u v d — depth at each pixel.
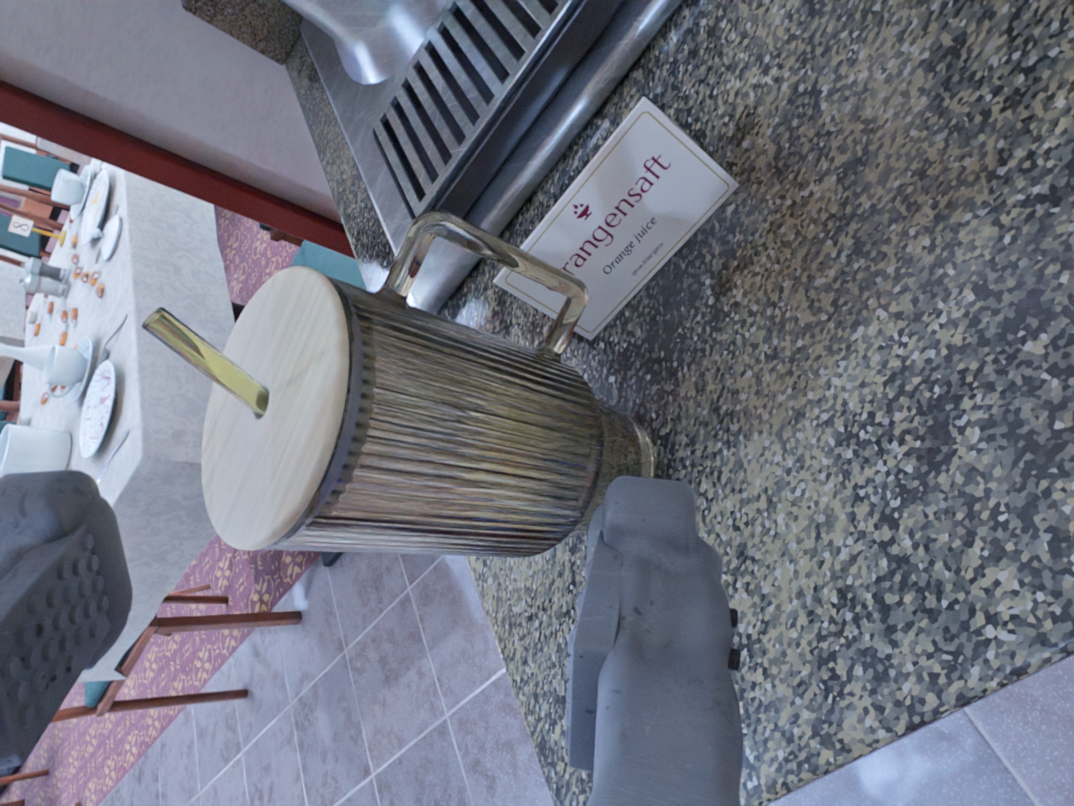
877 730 0.176
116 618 0.122
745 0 0.250
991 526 0.167
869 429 0.191
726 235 0.236
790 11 0.235
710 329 0.233
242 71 0.594
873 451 0.189
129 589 0.125
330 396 0.133
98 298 1.509
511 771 1.406
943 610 0.171
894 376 0.189
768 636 0.200
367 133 0.413
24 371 1.961
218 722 2.337
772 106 0.233
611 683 0.084
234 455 0.159
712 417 0.226
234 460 0.159
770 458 0.210
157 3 0.536
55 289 1.727
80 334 1.564
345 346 0.136
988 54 0.189
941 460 0.177
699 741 0.075
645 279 0.255
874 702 0.178
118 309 1.373
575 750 0.093
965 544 0.170
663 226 0.241
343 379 0.134
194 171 0.629
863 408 0.193
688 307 0.241
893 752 0.945
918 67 0.201
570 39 0.276
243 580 2.414
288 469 0.139
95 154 0.586
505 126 0.294
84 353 1.460
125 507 1.175
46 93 0.552
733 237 0.234
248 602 2.355
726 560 0.213
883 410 0.190
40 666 0.099
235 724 2.252
